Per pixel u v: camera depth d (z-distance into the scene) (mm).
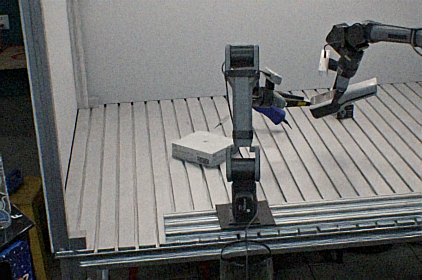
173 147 2455
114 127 2734
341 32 2238
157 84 2975
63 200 1873
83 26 2866
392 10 2973
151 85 2974
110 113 2875
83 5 2839
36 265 3305
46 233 3731
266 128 2669
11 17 3313
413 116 2721
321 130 2629
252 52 1956
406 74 3072
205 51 2950
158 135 2644
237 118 1939
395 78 3073
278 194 2178
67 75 2628
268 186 2230
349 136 2567
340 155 2421
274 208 2065
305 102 2363
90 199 2196
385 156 2401
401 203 2051
